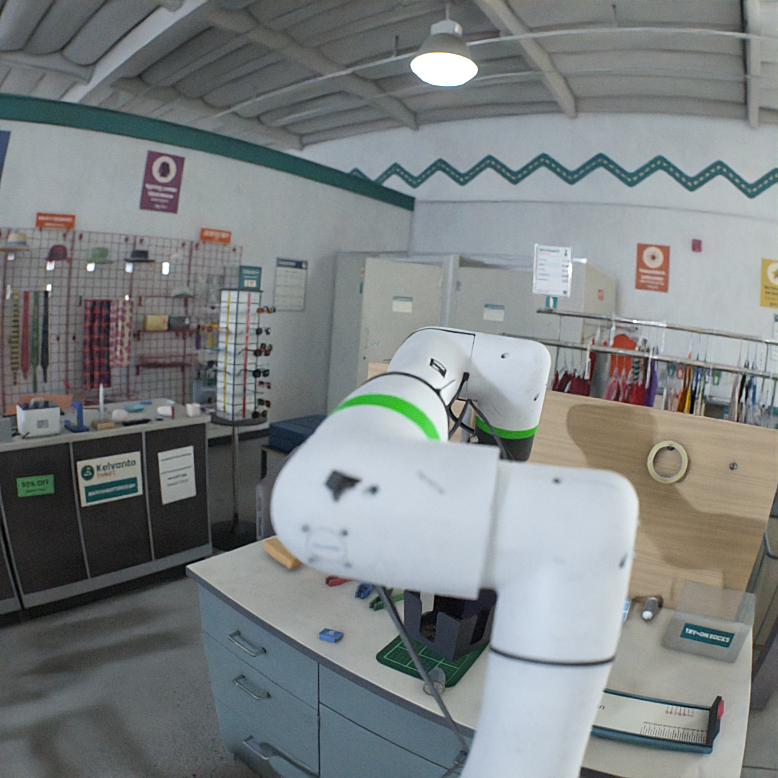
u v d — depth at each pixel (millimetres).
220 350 2804
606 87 5053
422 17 4305
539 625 322
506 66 5105
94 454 2043
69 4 3327
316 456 388
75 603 1993
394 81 5972
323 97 6626
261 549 1331
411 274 5169
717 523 1004
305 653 931
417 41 4823
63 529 1915
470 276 5138
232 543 2990
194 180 4337
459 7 4031
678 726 627
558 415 1243
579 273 4475
